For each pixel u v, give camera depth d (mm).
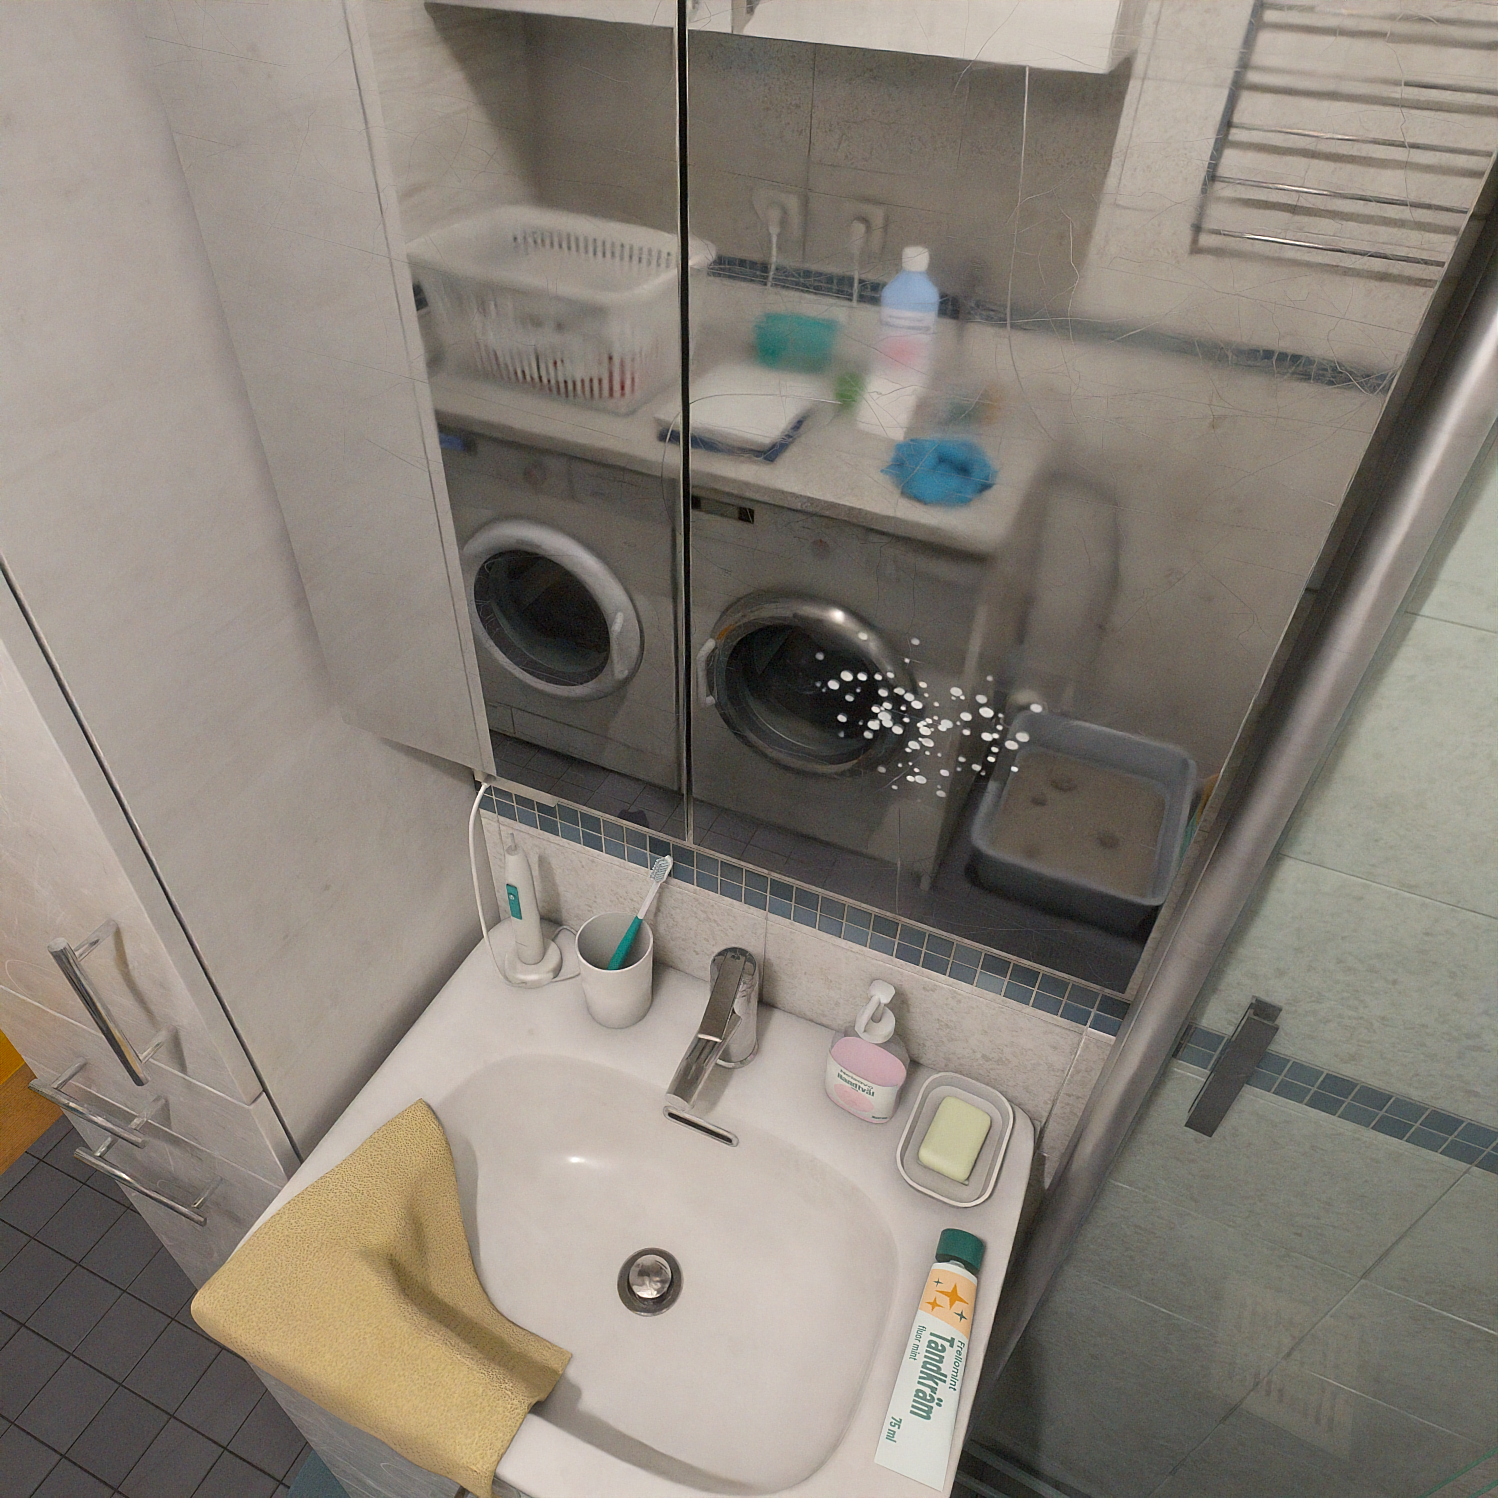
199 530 670
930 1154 946
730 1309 1005
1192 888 737
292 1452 1521
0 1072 1953
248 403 676
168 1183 1167
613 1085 1049
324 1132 1001
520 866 1004
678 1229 1059
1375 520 515
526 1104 1082
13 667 584
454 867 1081
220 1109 923
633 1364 967
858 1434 805
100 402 584
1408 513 500
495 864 1146
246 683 744
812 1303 1003
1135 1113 857
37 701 602
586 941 1048
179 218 595
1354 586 533
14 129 504
